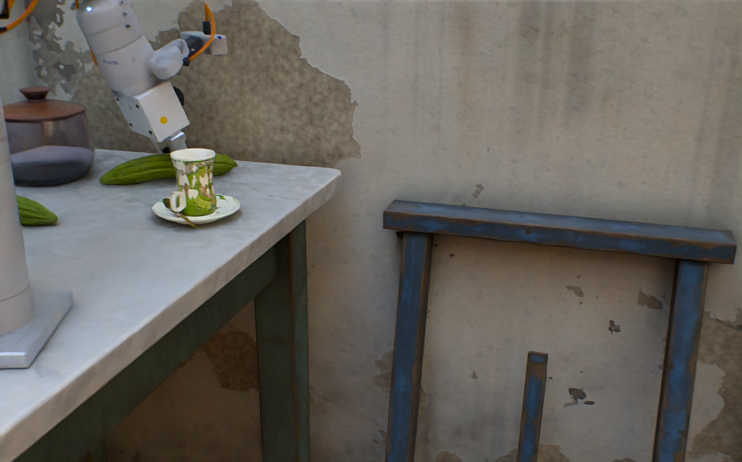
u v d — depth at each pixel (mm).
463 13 1147
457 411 1370
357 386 1410
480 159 1212
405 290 1234
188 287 796
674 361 1136
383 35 1190
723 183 1125
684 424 1141
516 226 1164
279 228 1004
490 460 1384
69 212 1018
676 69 1093
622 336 1242
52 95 1387
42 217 958
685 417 1139
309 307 1384
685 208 1151
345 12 1195
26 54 1363
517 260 1249
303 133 1279
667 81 1101
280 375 1249
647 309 1216
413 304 1232
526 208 1217
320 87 1245
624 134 1141
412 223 1208
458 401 1363
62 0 1320
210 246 905
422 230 1207
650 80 1107
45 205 1045
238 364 1467
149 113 1070
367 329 1366
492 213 1207
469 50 1162
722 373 1217
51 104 1127
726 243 1091
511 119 1178
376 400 1409
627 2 1082
